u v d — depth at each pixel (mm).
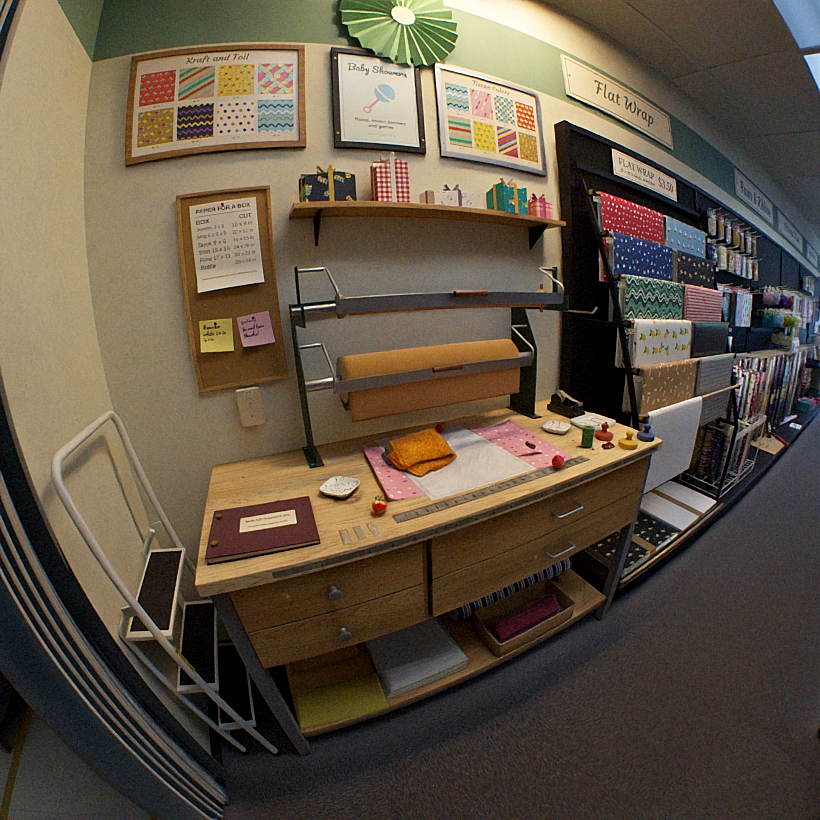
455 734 1022
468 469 1011
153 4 533
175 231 869
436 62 960
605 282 1455
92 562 638
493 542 901
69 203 633
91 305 820
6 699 739
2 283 406
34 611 332
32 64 301
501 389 1237
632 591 1545
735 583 1403
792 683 790
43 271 550
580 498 1001
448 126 1058
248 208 923
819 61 558
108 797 629
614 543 1641
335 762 930
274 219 974
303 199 917
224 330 1010
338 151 972
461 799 792
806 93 858
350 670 1157
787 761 531
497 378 1216
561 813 691
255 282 988
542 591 1447
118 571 754
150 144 738
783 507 1867
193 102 740
